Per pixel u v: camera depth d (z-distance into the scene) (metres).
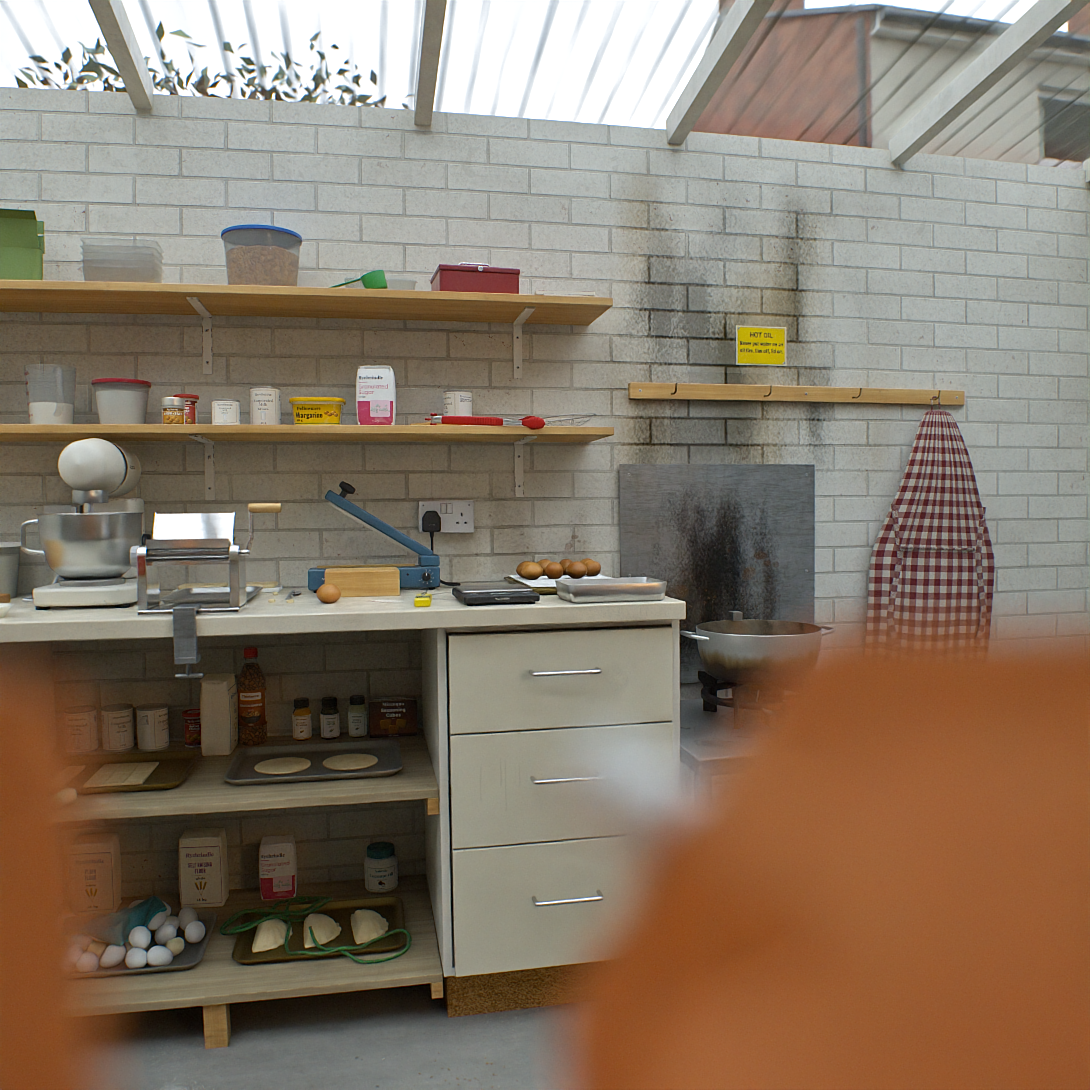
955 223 2.675
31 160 2.156
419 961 1.923
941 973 0.126
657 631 1.899
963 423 2.703
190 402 2.159
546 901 1.871
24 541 1.892
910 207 2.642
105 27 1.894
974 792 0.130
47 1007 0.105
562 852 1.874
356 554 2.352
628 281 2.475
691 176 2.501
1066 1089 0.121
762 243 2.551
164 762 2.052
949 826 0.130
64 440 2.165
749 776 0.136
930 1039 0.125
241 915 2.107
